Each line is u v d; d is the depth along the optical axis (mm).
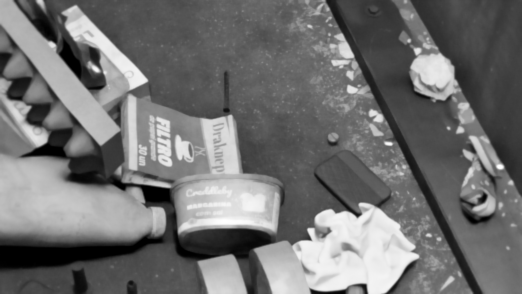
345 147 1645
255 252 1393
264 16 1806
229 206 1462
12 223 1423
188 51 1758
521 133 1524
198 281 1431
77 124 1426
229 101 1697
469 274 1488
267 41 1772
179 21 1798
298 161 1628
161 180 1537
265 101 1697
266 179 1481
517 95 1513
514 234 1511
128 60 1662
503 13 1505
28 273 1509
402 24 1749
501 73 1545
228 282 1345
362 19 1755
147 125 1579
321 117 1679
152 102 1694
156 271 1513
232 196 1467
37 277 1506
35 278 1505
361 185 1585
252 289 1498
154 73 1730
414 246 1518
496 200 1537
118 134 1415
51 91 1440
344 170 1601
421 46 1737
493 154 1577
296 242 1543
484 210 1507
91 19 1800
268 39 1775
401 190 1598
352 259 1485
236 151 1594
